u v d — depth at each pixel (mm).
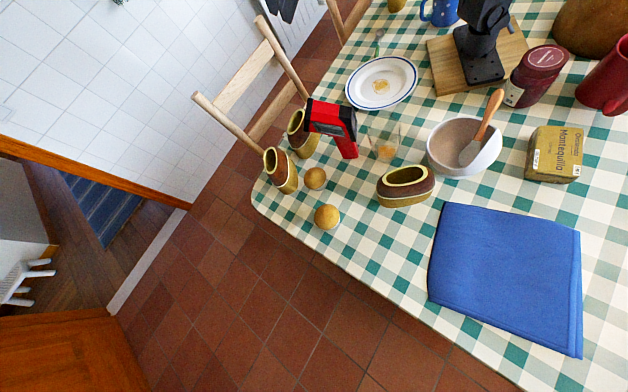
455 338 354
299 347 1112
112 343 1435
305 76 1896
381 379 948
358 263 451
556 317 319
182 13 1277
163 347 1397
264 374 1123
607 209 346
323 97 669
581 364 298
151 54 1237
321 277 1203
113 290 1760
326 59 1880
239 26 1560
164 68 1309
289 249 1336
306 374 1056
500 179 416
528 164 394
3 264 2049
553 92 439
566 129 377
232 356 1217
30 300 2061
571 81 435
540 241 357
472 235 393
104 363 1299
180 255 1640
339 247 478
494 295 353
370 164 526
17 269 2006
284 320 1188
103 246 2020
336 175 549
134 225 1978
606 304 310
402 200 426
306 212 540
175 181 1623
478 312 352
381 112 571
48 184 3014
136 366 1385
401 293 404
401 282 411
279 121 1800
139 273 1725
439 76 532
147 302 1585
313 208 537
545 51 378
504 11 404
